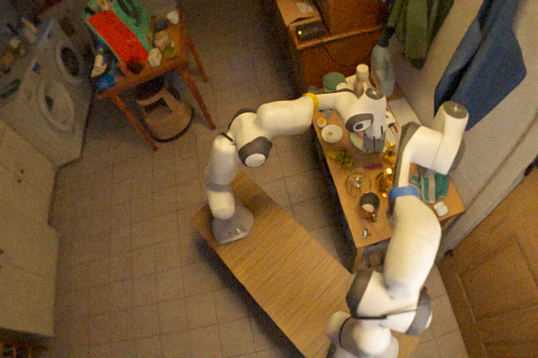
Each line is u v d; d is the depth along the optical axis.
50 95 2.509
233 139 1.061
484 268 1.132
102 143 2.729
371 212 1.193
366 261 1.768
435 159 0.715
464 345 1.420
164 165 2.426
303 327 1.297
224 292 1.868
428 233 0.613
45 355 1.889
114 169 2.538
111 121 2.842
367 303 0.664
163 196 2.292
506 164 0.846
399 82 1.551
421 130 0.732
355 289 0.681
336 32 1.450
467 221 1.180
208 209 1.669
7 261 1.692
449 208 1.206
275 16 2.134
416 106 1.437
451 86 0.951
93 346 1.860
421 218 0.631
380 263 1.699
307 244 1.467
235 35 3.016
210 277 1.930
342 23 1.409
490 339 1.139
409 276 0.591
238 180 1.710
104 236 2.248
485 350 1.204
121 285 2.030
